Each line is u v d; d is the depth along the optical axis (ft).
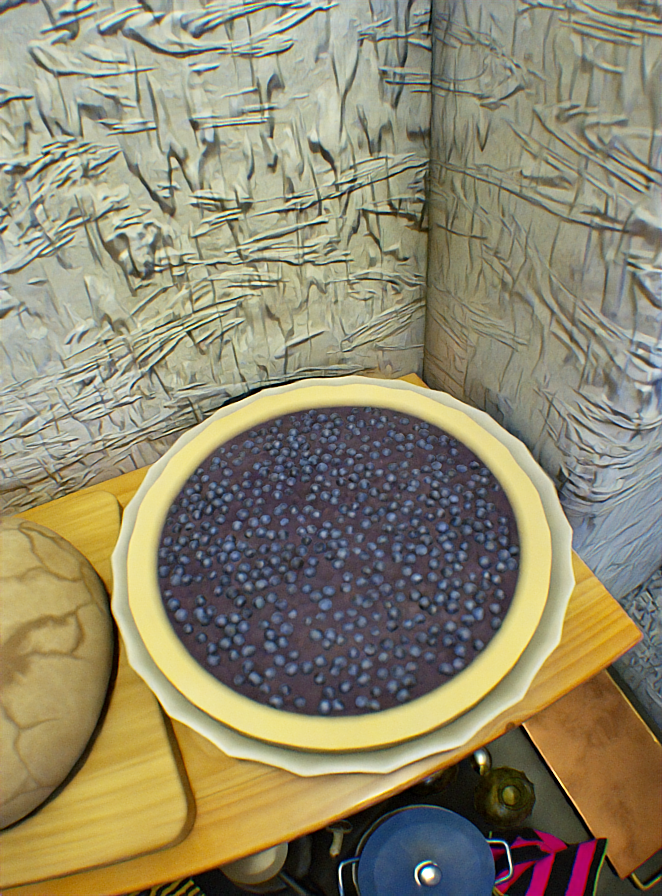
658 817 1.763
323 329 1.199
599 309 0.723
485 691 0.683
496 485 0.973
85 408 1.049
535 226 0.786
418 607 0.814
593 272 0.705
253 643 0.784
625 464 0.874
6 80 0.582
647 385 0.732
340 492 0.996
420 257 1.171
